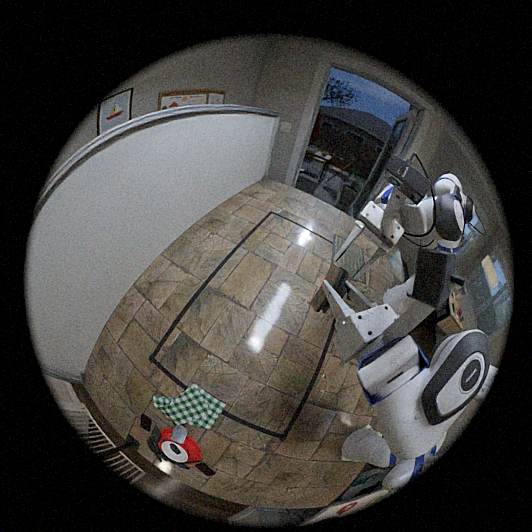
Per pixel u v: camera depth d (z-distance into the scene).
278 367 0.454
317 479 0.197
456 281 0.064
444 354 0.074
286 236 0.763
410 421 0.060
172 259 0.586
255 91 0.805
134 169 0.261
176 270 0.564
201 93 0.469
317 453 0.284
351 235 0.263
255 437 0.314
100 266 0.300
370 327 0.162
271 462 0.258
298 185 3.091
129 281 0.465
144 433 0.209
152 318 0.449
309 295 0.611
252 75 0.538
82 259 0.213
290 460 0.266
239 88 0.651
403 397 0.087
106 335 0.351
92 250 0.247
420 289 0.089
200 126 0.353
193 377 0.387
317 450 0.292
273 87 0.723
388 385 0.107
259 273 0.624
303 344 0.506
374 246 0.899
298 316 0.558
